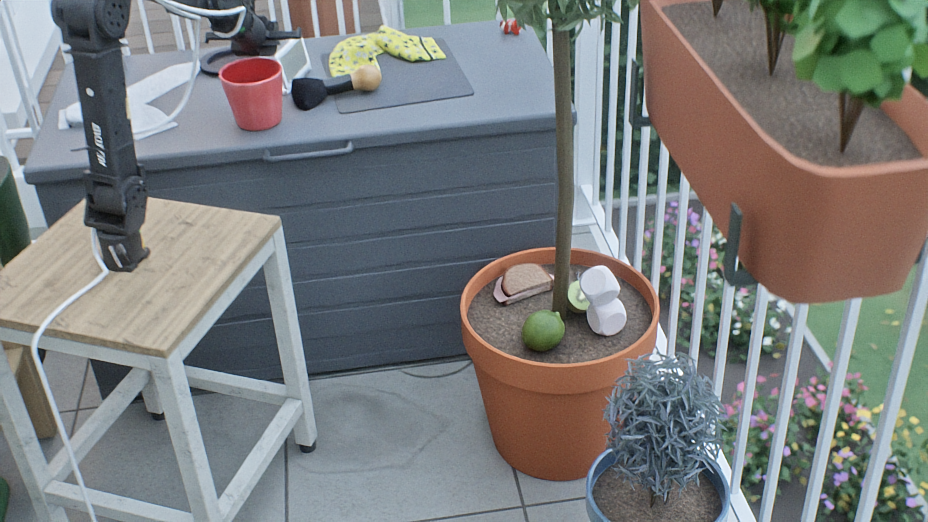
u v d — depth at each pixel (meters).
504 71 1.951
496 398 1.736
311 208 1.851
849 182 0.819
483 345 1.663
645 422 1.443
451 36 2.099
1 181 2.139
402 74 1.953
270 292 1.697
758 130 0.879
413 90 1.894
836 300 0.923
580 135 2.368
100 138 1.447
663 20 1.091
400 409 1.985
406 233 1.910
